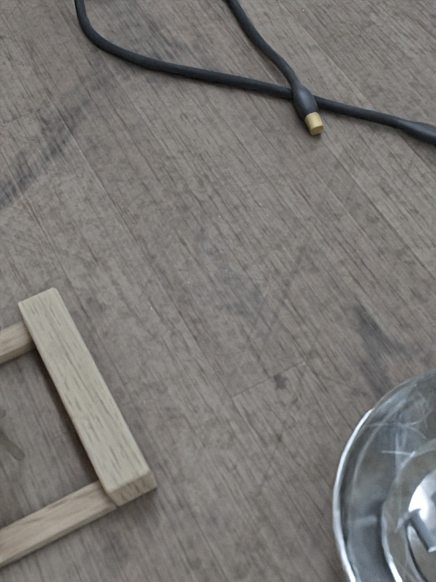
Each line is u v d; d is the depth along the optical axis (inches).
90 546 12.89
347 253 15.71
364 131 17.35
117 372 14.49
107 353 14.69
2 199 16.62
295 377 14.35
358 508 11.97
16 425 14.00
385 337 14.72
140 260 15.75
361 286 15.31
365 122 17.49
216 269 15.59
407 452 12.78
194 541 12.89
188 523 13.04
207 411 14.05
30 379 14.46
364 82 18.12
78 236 16.08
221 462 13.56
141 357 14.63
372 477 12.33
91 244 15.97
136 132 17.50
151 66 18.31
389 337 14.72
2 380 14.46
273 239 15.93
